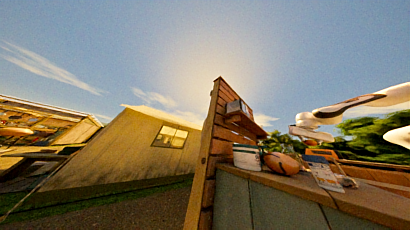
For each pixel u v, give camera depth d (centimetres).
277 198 18.7
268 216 18.3
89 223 65.8
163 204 96.4
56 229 59.1
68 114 372.2
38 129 420.1
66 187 86.7
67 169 90.0
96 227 63.6
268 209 18.8
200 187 29.8
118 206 85.1
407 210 12.6
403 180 59.1
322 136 46.6
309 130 49.0
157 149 156.1
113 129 124.3
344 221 12.9
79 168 94.5
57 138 336.8
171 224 73.6
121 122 133.1
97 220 68.9
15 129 218.3
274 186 19.3
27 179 108.5
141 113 156.4
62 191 84.6
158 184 139.0
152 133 158.0
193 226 24.6
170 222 75.4
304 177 27.9
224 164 33.4
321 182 19.0
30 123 433.6
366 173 68.9
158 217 78.9
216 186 29.9
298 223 15.4
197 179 32.7
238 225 20.8
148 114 157.4
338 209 13.7
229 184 27.2
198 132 242.5
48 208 73.8
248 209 21.1
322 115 44.9
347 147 2306.8
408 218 10.3
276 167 27.1
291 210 16.7
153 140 155.8
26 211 68.8
